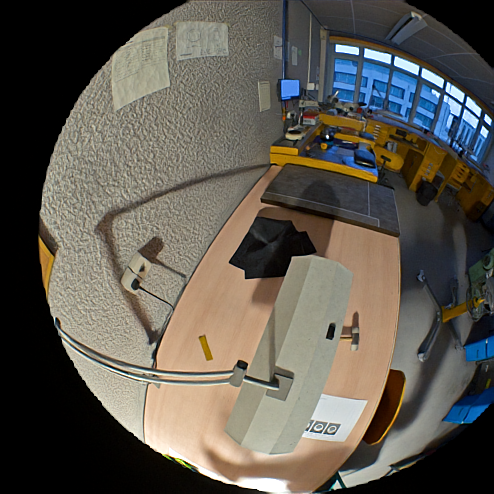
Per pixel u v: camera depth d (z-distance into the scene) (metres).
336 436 0.212
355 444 0.166
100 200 0.181
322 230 0.748
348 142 1.316
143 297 0.377
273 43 0.491
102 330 0.153
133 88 0.117
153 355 0.374
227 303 0.536
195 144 0.479
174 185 0.456
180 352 0.390
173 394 0.259
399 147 2.451
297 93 0.917
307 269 0.386
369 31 0.637
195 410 0.241
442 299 1.172
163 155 0.361
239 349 0.437
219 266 0.626
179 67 0.206
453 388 0.462
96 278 0.179
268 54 0.536
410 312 1.149
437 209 2.047
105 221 0.212
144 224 0.366
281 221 0.719
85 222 0.137
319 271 0.381
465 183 1.833
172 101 0.282
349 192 0.856
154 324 0.420
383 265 0.637
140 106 0.184
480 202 1.598
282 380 0.226
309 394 0.220
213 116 0.494
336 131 1.372
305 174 0.952
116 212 0.248
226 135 0.626
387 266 0.634
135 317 0.326
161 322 0.463
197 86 0.332
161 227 0.444
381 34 0.606
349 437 0.200
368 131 1.850
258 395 0.208
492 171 1.269
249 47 0.387
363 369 0.390
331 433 0.226
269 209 0.826
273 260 0.628
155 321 0.428
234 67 0.418
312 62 1.154
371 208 0.785
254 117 0.768
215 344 0.437
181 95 0.299
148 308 0.398
